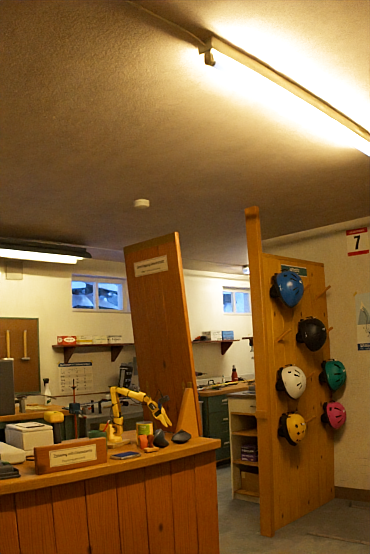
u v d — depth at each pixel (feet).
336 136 7.412
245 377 21.418
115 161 8.164
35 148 7.360
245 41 4.867
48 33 4.502
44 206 10.452
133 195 10.089
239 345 21.731
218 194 10.297
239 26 4.596
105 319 16.943
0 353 13.947
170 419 7.959
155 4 4.197
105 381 16.559
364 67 5.346
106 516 5.695
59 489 5.324
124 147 7.598
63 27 4.432
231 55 4.948
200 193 10.178
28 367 14.527
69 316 15.946
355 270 12.724
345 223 13.031
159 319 8.059
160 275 8.009
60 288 15.855
